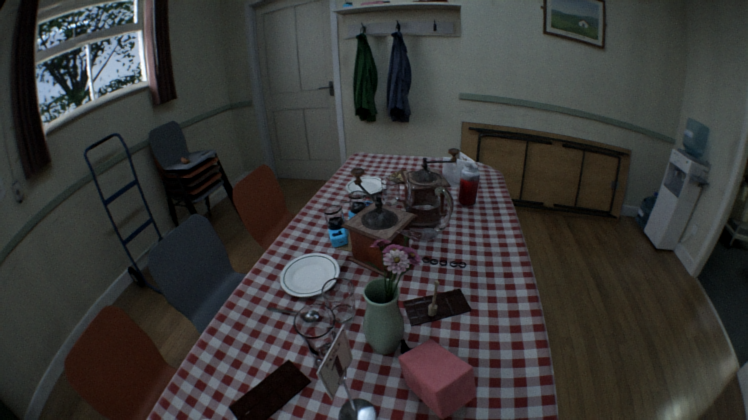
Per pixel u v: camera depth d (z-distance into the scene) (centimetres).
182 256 88.7
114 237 140.7
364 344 55.9
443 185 91.6
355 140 258.1
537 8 156.3
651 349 99.5
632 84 160.2
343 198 111.2
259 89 251.1
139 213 166.6
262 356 51.7
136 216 163.5
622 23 134.1
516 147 220.7
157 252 77.6
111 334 49.5
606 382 93.8
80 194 105.1
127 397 46.6
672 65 130.2
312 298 67.1
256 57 232.3
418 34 191.9
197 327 86.2
